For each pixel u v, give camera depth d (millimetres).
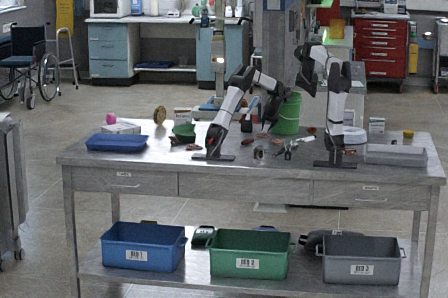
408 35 9106
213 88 9554
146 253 3724
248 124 3953
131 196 5653
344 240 3811
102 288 4156
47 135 7381
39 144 7060
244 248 3917
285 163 3431
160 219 5196
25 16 9638
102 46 9588
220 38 7223
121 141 3786
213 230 4172
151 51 10101
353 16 9176
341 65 3280
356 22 9201
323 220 5168
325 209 5376
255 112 8317
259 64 9882
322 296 3511
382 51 9235
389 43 9192
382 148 3592
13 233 4383
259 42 5531
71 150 3640
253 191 3424
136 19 9413
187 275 3708
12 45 8885
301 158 3507
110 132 3877
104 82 9799
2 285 4155
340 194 3350
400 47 9179
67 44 10292
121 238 4028
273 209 5353
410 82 9955
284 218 5211
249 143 3737
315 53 3375
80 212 5317
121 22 9482
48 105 8703
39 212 5306
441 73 9343
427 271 3373
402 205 3311
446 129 7615
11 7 9339
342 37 7473
